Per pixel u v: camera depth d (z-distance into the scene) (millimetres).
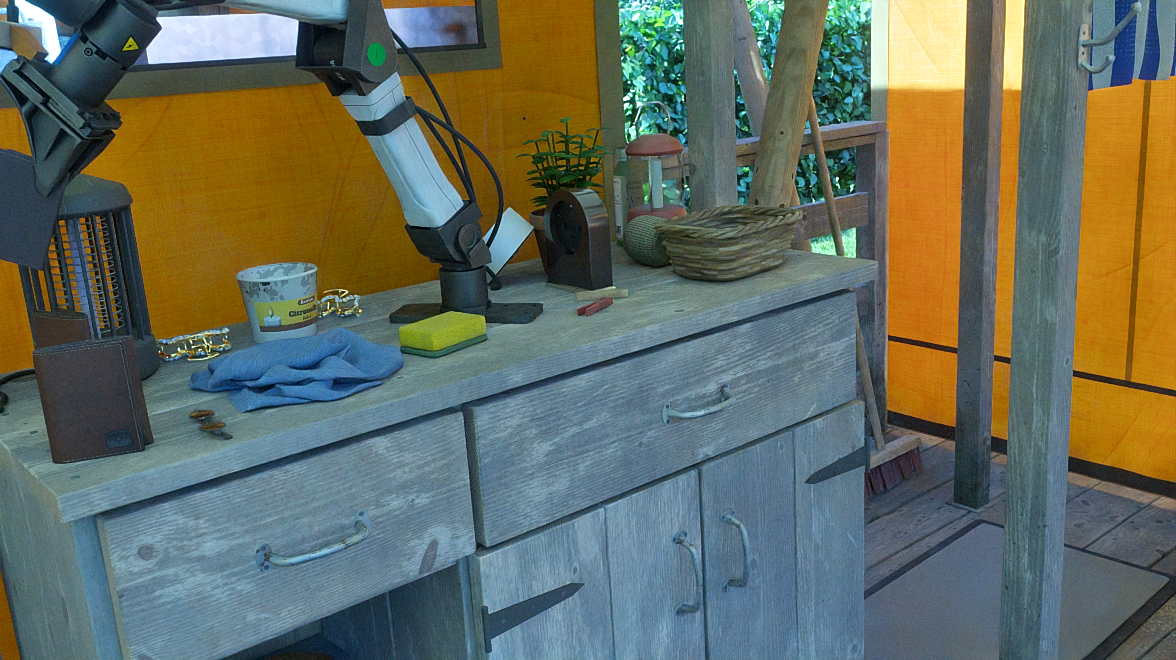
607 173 2071
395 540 1212
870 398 2976
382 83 1300
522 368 1271
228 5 1177
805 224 3043
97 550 1036
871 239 3234
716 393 1513
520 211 1959
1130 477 2915
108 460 1040
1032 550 1685
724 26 1978
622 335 1365
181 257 1585
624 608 1465
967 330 2748
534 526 1339
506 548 1317
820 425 1677
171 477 1024
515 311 1463
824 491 1711
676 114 6268
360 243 1764
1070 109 1505
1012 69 2926
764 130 2350
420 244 1444
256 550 1104
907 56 3155
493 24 1856
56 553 1095
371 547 1193
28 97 1077
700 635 1575
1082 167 1553
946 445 3282
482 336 1365
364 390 1203
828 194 2938
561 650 1402
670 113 6055
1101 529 2700
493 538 1301
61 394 1023
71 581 1069
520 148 1937
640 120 6034
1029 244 1582
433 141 1821
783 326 1583
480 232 1449
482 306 1465
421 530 1232
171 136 1548
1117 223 2801
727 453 1563
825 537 1732
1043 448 1634
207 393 1226
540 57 1932
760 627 1661
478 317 1359
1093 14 1730
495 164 1909
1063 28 1479
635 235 1718
